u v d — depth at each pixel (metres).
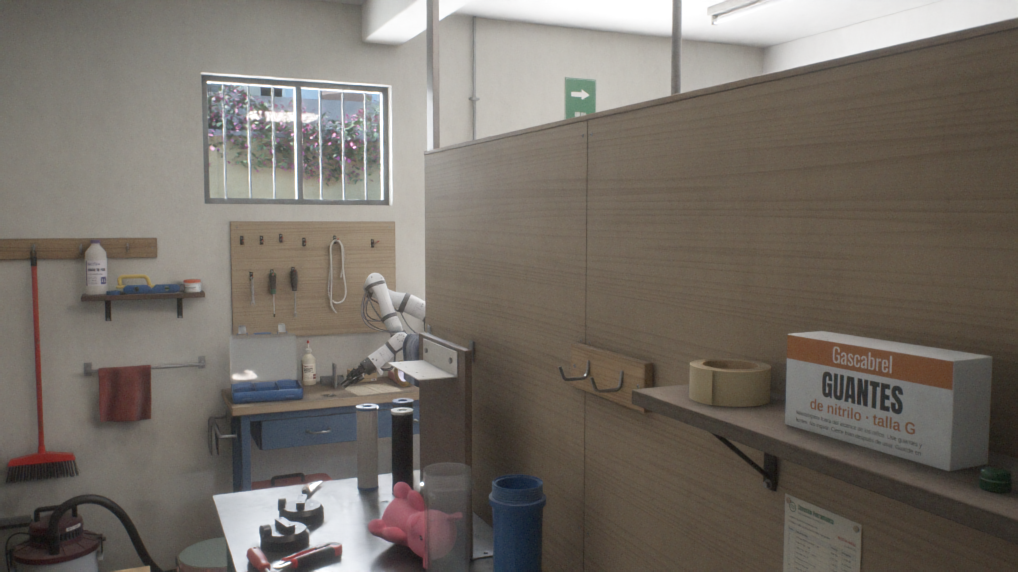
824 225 1.145
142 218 3.855
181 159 3.905
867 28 4.484
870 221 1.074
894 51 1.031
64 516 3.597
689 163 1.415
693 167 1.405
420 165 4.374
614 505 1.669
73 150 3.722
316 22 4.109
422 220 4.400
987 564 0.941
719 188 1.345
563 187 1.823
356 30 4.191
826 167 1.139
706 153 1.372
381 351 3.929
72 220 3.740
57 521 3.455
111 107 3.772
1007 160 0.905
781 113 1.214
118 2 3.753
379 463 4.398
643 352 1.558
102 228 3.791
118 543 3.912
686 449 1.446
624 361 1.580
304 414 3.780
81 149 3.735
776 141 1.225
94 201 3.771
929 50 0.988
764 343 1.261
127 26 3.775
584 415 1.769
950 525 0.982
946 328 0.979
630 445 1.609
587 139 1.725
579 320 1.776
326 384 4.112
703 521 1.409
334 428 3.842
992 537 0.934
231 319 4.046
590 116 1.705
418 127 4.355
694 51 5.012
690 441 1.435
